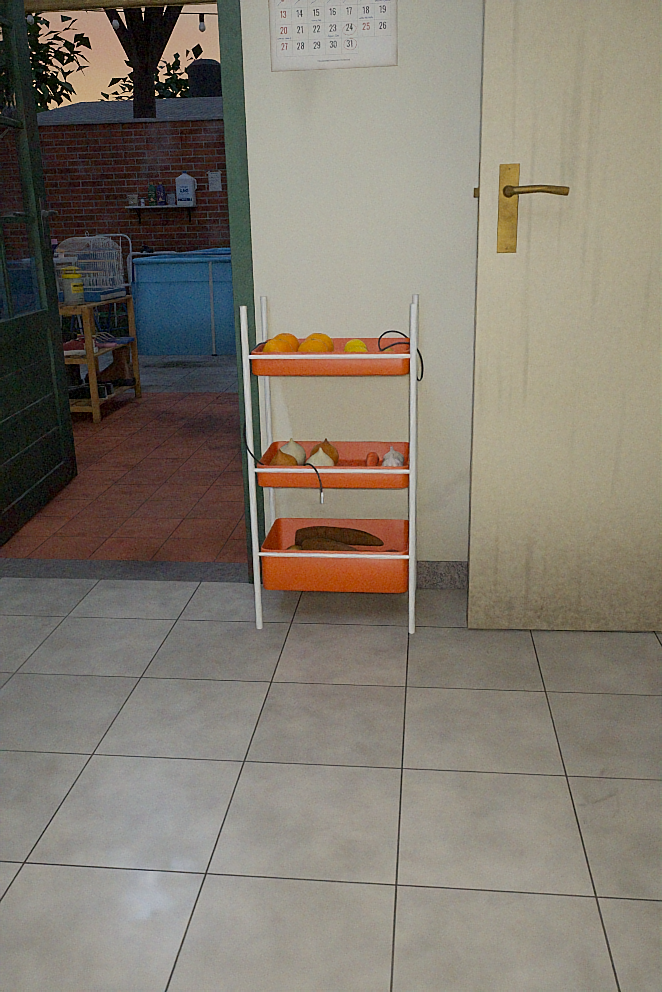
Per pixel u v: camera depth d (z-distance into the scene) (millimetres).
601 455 1996
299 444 2298
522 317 1915
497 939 1232
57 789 1584
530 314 1912
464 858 1390
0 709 1853
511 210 1847
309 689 1904
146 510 3129
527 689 1884
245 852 1414
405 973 1180
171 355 6863
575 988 1151
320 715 1803
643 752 1654
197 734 1745
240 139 2111
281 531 2377
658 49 1738
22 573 2582
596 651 2042
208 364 6378
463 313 2187
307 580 2152
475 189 1863
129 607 2335
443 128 2062
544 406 1971
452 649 2067
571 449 1997
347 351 2018
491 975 1174
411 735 1725
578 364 1937
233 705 1848
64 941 1246
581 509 2038
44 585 2492
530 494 2036
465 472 2311
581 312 1903
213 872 1372
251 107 2094
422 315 2199
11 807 1538
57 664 2038
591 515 2041
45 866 1393
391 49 2021
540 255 1873
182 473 3587
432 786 1569
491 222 1860
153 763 1654
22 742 1732
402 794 1549
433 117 2058
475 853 1400
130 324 5054
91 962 1209
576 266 1875
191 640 2141
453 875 1355
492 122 1801
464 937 1237
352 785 1576
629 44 1739
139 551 2736
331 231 2161
